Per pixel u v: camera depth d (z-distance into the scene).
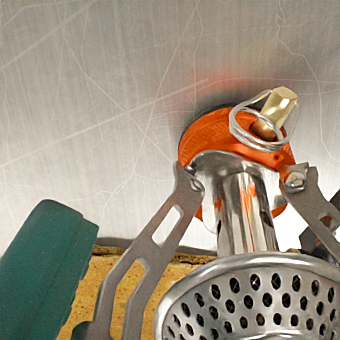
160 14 0.117
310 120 0.134
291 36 0.120
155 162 0.142
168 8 0.116
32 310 0.060
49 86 0.128
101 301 0.071
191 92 0.129
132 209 0.153
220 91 0.129
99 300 0.071
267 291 0.078
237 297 0.078
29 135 0.137
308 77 0.126
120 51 0.122
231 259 0.080
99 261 0.160
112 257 0.159
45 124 0.135
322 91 0.128
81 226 0.076
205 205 0.123
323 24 0.118
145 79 0.127
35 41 0.121
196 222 0.155
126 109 0.132
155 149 0.139
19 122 0.135
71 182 0.147
